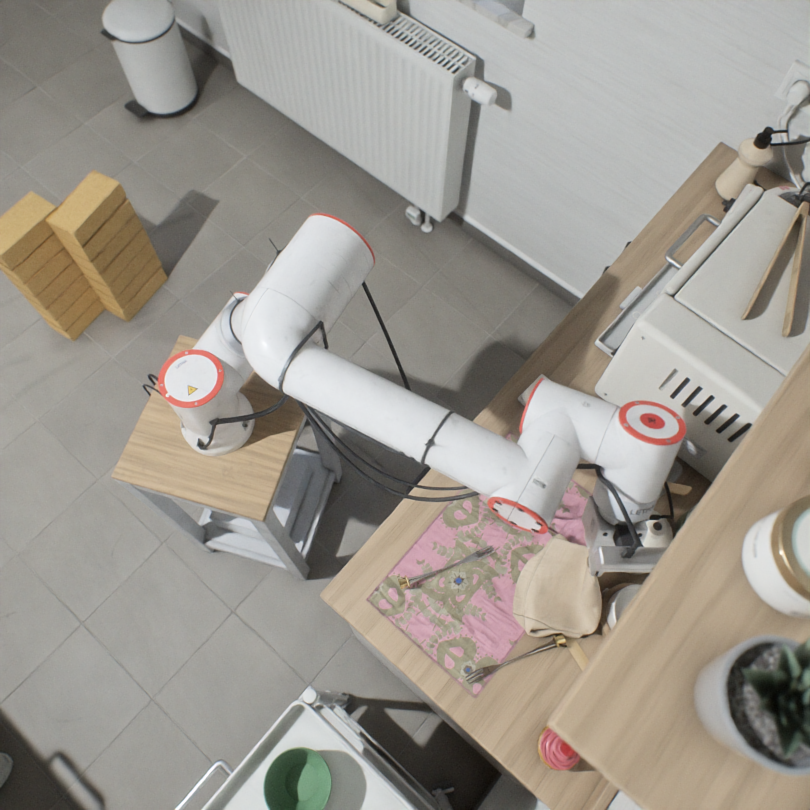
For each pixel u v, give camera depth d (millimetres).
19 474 2116
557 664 1099
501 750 1046
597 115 1759
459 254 2491
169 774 1791
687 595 639
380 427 852
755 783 576
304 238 934
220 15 2363
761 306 1062
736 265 1093
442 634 1113
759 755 513
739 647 545
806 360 744
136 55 2467
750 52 1390
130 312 2328
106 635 1929
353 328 2355
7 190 2566
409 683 1565
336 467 1994
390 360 2308
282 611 1966
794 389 730
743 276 1085
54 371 2263
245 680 1889
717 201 1496
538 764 1039
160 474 1381
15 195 2558
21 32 2914
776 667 548
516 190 2182
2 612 1948
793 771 509
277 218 2543
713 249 1113
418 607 1129
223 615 1958
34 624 1936
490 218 2381
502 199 2262
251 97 2788
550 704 1074
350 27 1953
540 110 1876
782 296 1071
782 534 588
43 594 1971
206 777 1136
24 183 2582
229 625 1947
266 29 2234
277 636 1938
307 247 923
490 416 1274
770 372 1014
